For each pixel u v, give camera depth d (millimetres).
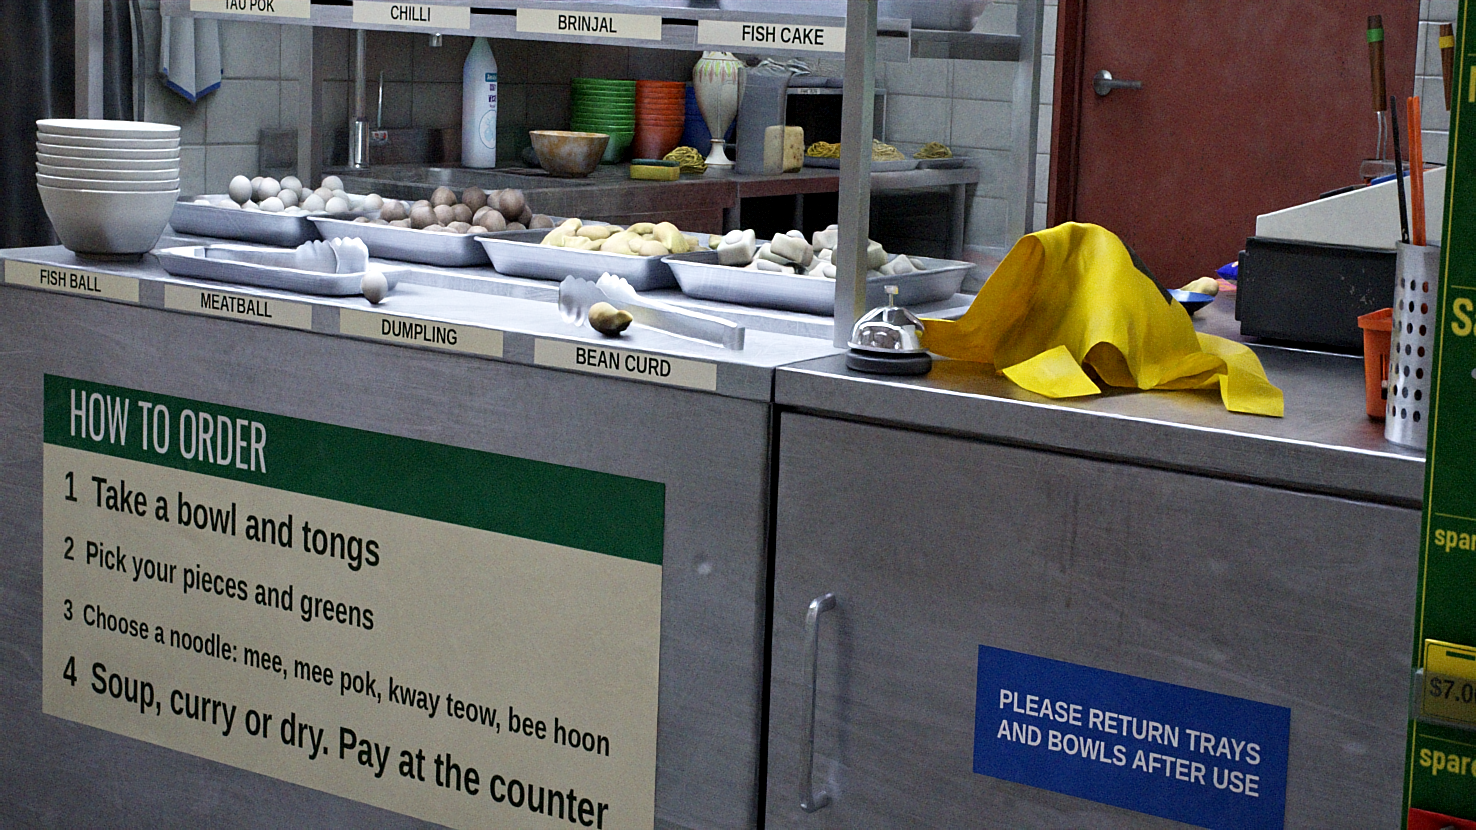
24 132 3903
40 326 2796
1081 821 2120
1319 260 2599
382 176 4623
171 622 2718
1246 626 2022
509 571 2448
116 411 2739
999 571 2144
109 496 2756
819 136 6128
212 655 2687
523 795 2461
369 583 2552
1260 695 2020
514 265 2721
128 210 2789
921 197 6016
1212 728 2045
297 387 2586
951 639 2176
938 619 2182
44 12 3908
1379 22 3807
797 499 2254
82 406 2768
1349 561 1969
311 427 2579
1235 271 3112
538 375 2408
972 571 2159
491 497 2453
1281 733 2012
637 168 4837
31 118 3904
